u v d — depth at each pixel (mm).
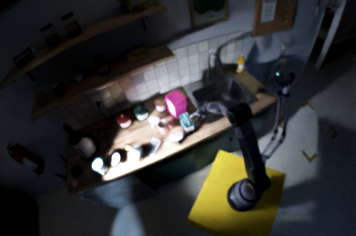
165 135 1215
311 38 1820
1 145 1036
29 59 678
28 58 671
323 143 1769
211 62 1454
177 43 1192
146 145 1182
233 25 1248
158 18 992
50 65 881
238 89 1484
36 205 1736
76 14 753
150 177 1390
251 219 815
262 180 620
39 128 1158
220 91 1619
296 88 2496
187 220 1534
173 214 1606
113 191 1231
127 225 1565
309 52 2039
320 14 1512
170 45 1182
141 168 1196
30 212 1556
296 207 1382
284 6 1233
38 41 738
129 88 1302
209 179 1030
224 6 1078
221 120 1228
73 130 1268
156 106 1417
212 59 1432
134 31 994
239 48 1456
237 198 769
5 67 704
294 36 1646
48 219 1606
